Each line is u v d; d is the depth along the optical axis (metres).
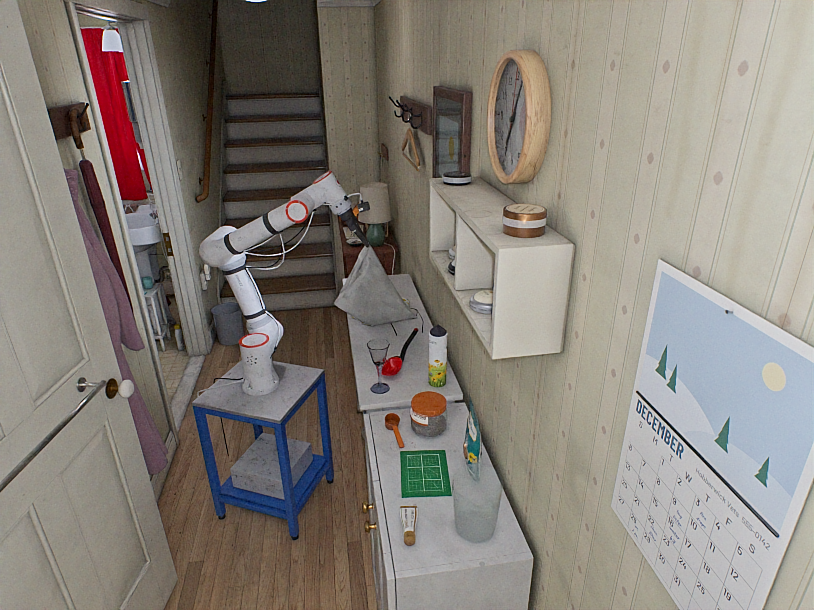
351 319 2.321
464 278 1.244
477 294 1.161
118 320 1.846
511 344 0.991
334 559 2.149
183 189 3.382
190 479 2.574
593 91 0.831
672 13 0.636
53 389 1.377
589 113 0.848
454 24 1.598
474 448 1.414
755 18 0.518
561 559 1.107
